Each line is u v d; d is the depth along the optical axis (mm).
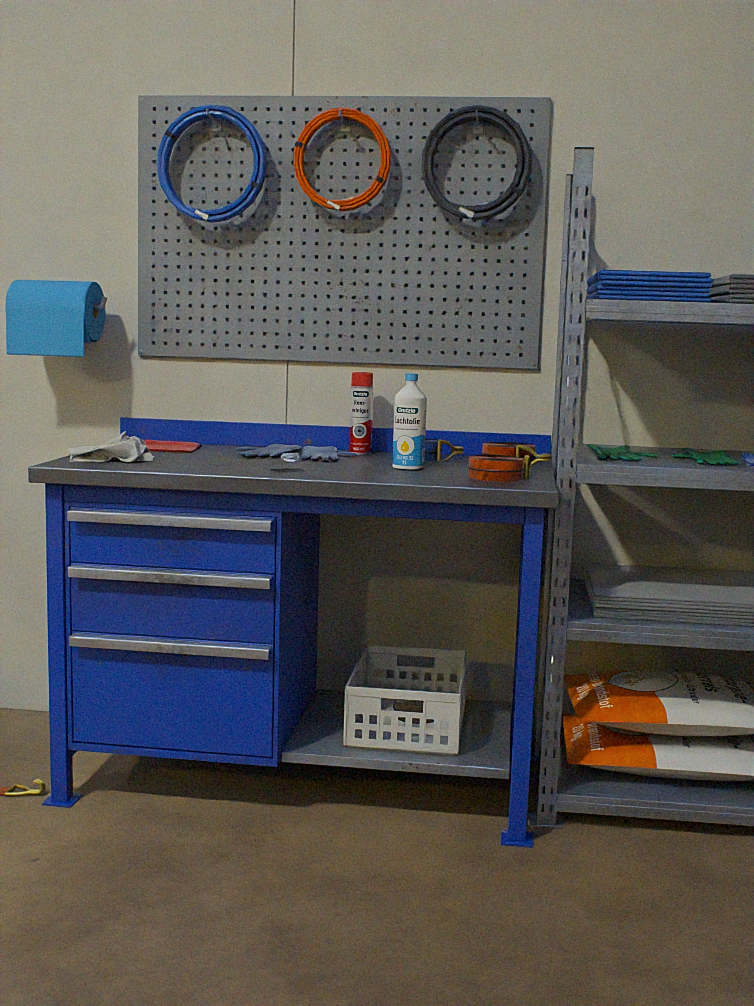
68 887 2527
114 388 3453
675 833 2896
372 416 3263
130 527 2826
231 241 3323
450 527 3387
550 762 2889
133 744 2915
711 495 3275
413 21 3178
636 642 2818
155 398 3442
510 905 2510
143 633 2864
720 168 3135
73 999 2108
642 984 2215
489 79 3177
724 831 2914
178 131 3242
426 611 3436
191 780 3142
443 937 2370
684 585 3001
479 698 3457
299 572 3049
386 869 2662
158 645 2830
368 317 3306
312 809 2980
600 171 3177
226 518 2765
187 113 3218
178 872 2614
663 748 2957
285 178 3275
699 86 3108
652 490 3294
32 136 3367
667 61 3109
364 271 3288
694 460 2923
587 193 2702
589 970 2260
